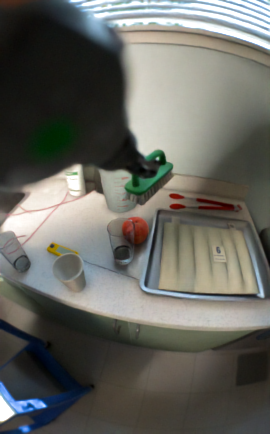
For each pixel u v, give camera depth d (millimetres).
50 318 908
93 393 693
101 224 606
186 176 725
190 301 394
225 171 682
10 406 134
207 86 475
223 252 473
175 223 585
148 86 524
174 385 747
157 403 649
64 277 411
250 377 679
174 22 347
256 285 385
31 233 563
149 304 392
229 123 546
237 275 411
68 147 72
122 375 814
